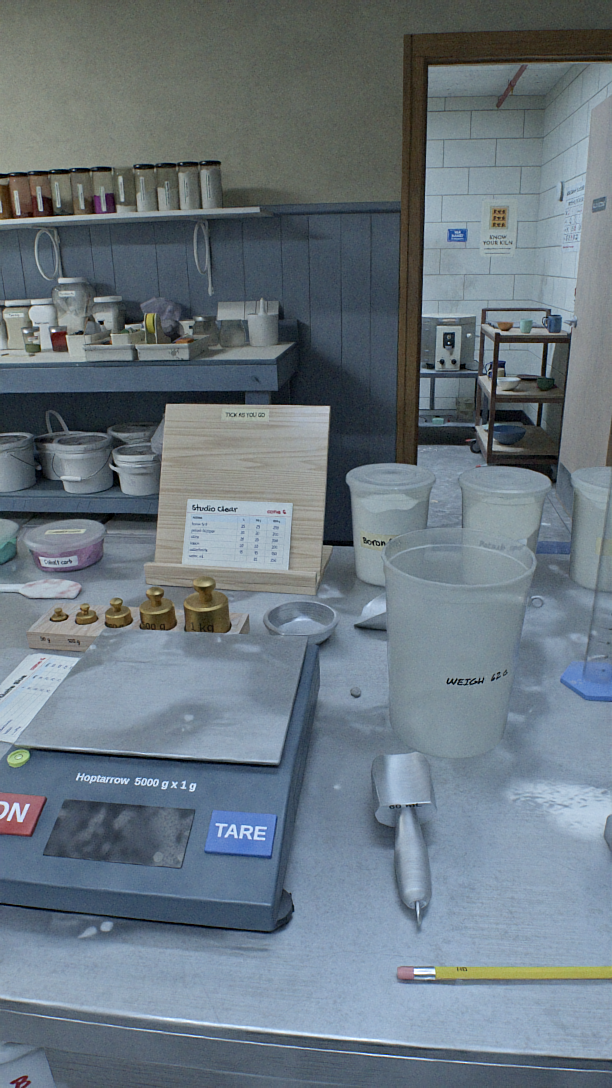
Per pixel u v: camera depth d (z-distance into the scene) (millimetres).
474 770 611
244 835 479
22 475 2868
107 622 825
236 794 508
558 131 4725
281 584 944
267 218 2815
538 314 5405
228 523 990
